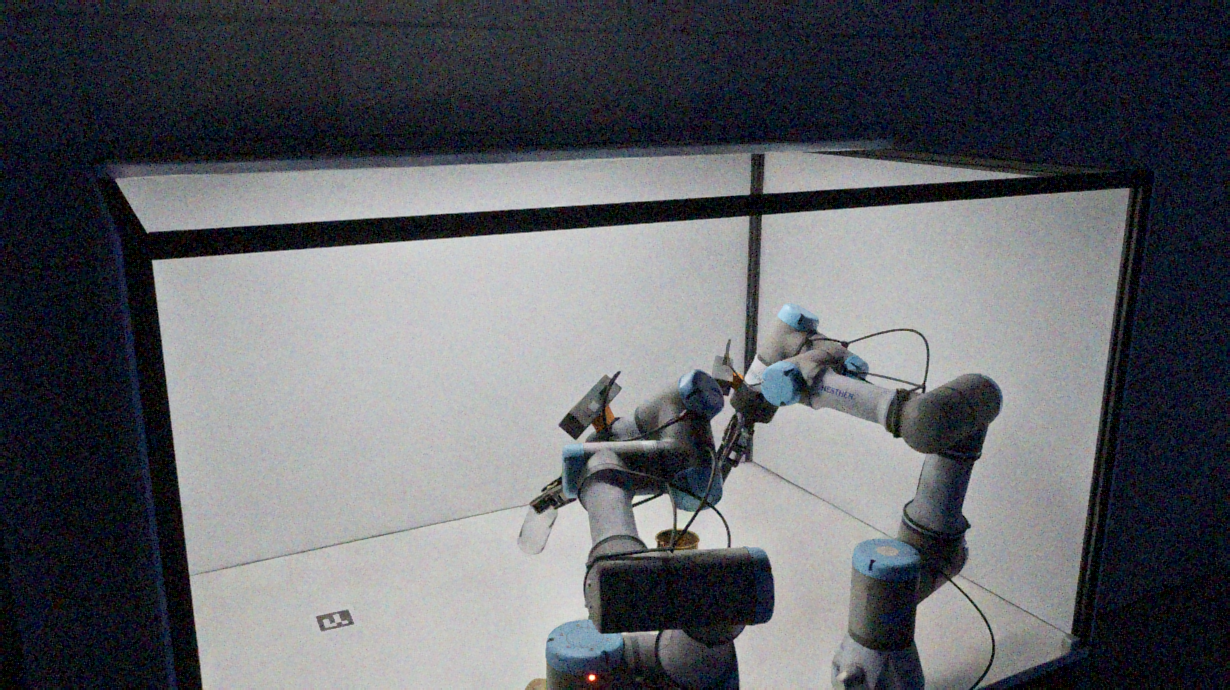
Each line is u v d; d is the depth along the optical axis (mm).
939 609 1619
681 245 2046
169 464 814
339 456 1800
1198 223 3130
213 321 1644
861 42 2360
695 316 2103
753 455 2238
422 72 1895
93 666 1861
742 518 1951
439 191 1777
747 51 2220
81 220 1685
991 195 1196
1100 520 1455
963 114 2564
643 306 2036
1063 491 1523
